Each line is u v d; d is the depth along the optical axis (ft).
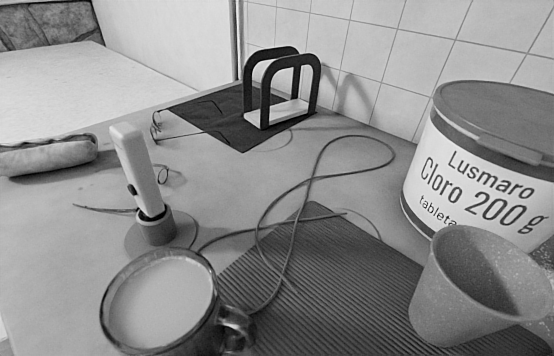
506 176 0.857
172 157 1.581
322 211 1.282
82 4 4.246
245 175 1.486
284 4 2.032
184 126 1.871
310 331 0.862
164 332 0.590
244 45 2.539
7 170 1.294
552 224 0.919
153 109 2.051
